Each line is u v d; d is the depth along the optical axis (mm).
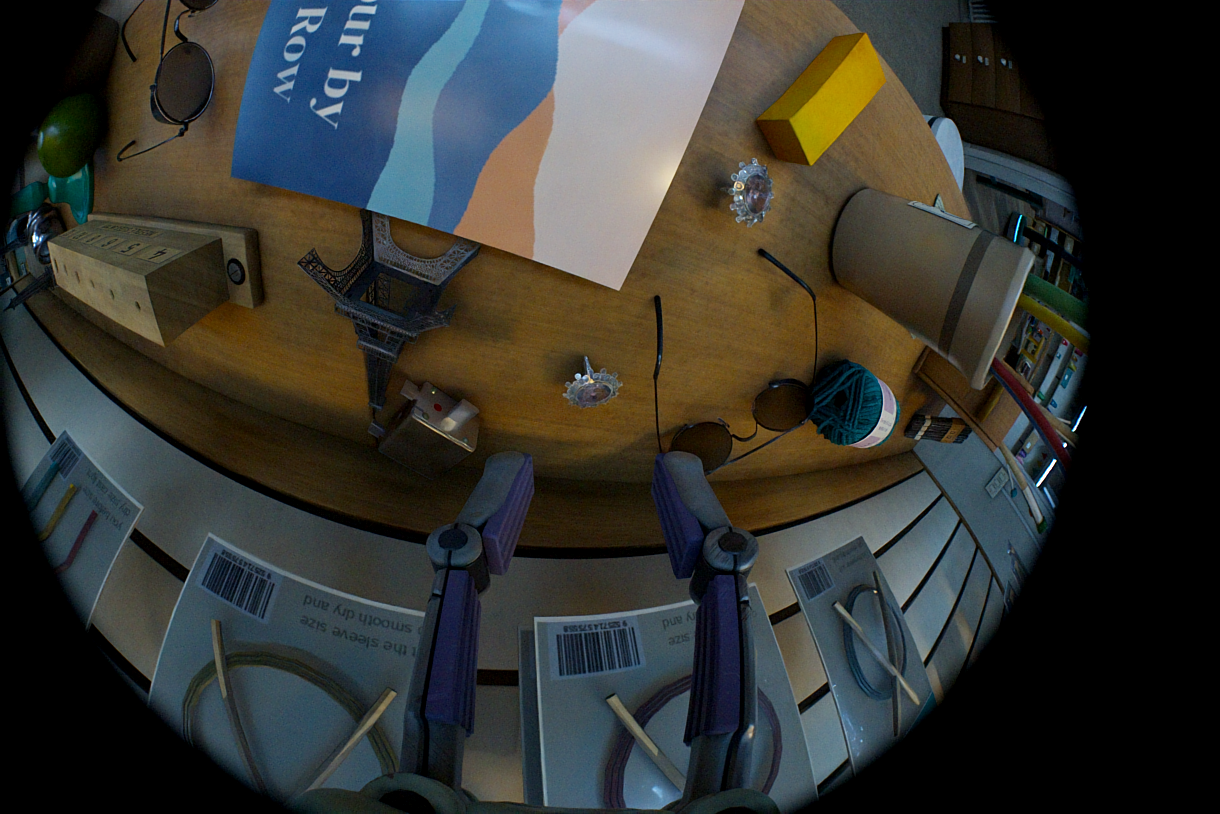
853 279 138
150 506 83
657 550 205
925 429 272
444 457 179
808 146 101
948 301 68
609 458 233
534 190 122
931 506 245
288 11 66
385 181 115
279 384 186
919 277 85
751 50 100
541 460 229
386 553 152
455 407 177
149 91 64
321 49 81
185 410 156
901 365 224
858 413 155
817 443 268
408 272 145
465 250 149
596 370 189
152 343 160
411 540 172
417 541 173
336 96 94
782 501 253
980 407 118
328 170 109
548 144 113
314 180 110
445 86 98
